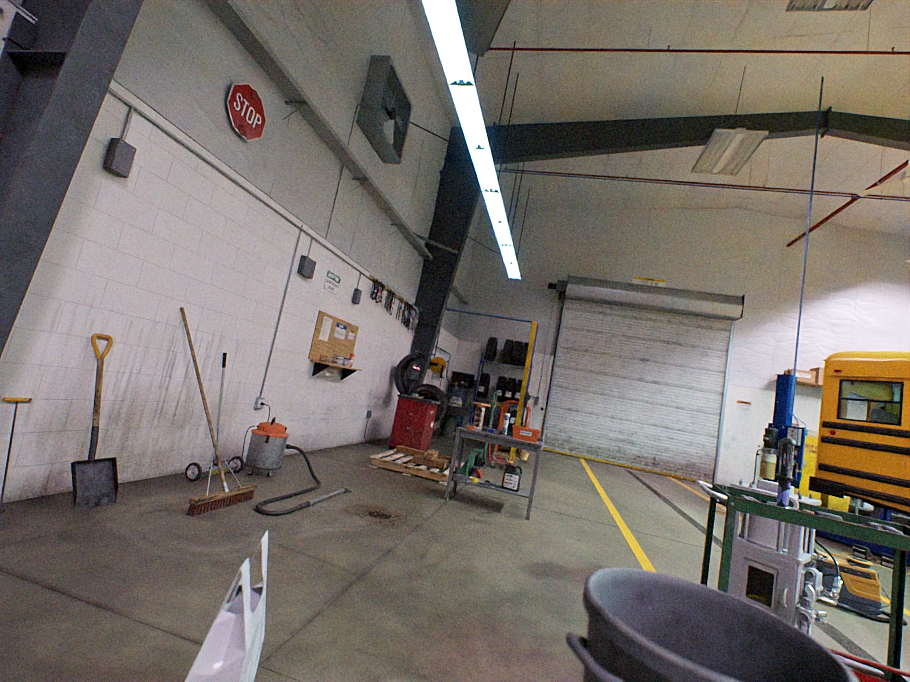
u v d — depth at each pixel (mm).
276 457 4096
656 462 11184
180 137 3210
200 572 2147
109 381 2984
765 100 7954
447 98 8654
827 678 860
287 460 4901
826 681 861
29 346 2504
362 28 5592
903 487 5755
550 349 12378
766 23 6452
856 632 2985
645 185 11210
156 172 3075
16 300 2125
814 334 11145
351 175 5863
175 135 3149
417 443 6951
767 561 2784
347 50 5309
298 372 5144
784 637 980
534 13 6641
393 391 8275
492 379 12410
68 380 2732
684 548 4344
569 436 11696
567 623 2336
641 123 8708
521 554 3276
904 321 10784
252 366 4354
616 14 6516
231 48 3681
